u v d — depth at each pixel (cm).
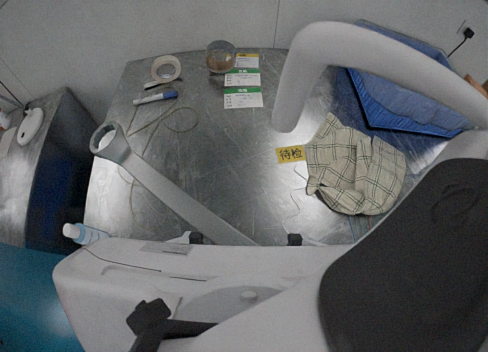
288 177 51.9
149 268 9.8
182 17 53.0
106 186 49.8
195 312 7.2
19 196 49.3
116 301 6.1
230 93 59.4
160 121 56.1
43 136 57.1
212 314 7.2
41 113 58.7
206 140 54.4
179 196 18.6
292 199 50.3
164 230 47.1
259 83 61.0
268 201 50.0
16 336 83.0
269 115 57.4
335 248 12.9
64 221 69.3
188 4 48.8
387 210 48.3
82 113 79.9
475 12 30.7
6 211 47.0
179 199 18.6
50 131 59.7
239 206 49.4
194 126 55.5
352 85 63.1
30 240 48.4
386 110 49.7
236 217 48.6
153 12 48.9
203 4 49.6
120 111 57.4
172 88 60.1
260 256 11.9
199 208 18.2
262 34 62.3
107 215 47.4
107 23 47.5
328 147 52.8
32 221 50.6
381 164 49.1
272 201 50.0
